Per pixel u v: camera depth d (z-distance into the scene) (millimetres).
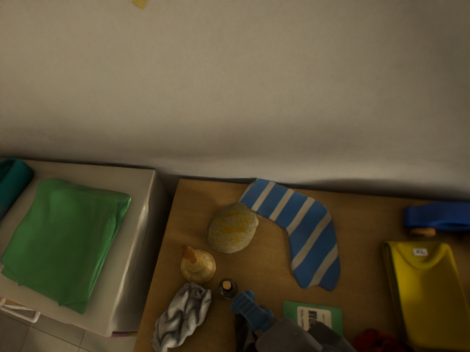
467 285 476
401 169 499
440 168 471
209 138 573
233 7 325
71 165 857
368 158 497
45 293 723
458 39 292
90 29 408
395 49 318
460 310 449
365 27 306
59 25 416
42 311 717
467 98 348
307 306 538
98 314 657
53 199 768
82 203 761
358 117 420
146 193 725
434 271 480
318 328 282
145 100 519
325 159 532
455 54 306
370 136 448
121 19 379
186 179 742
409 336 458
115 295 658
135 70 457
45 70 519
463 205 466
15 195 874
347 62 348
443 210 474
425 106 373
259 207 644
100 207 714
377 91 373
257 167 623
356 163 518
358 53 334
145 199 721
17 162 832
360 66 348
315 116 442
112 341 1535
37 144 839
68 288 696
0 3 409
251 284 598
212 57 394
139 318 816
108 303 658
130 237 697
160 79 460
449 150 430
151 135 622
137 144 675
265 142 535
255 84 417
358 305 520
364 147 474
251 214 594
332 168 552
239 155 599
